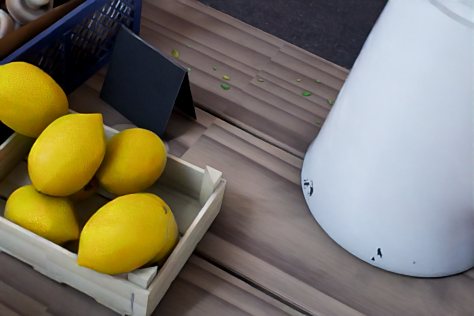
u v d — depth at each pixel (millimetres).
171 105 796
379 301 720
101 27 845
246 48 953
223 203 776
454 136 636
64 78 824
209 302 693
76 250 701
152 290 637
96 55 863
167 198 759
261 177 808
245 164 817
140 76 811
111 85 838
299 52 963
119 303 659
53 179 641
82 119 654
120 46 817
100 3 815
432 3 596
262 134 853
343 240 748
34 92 685
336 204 743
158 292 661
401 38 632
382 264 738
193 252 736
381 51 658
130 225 603
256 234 754
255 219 767
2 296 666
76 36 840
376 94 667
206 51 938
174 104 865
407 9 623
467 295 739
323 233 767
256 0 2338
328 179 747
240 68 925
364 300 718
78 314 665
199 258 726
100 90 864
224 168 809
